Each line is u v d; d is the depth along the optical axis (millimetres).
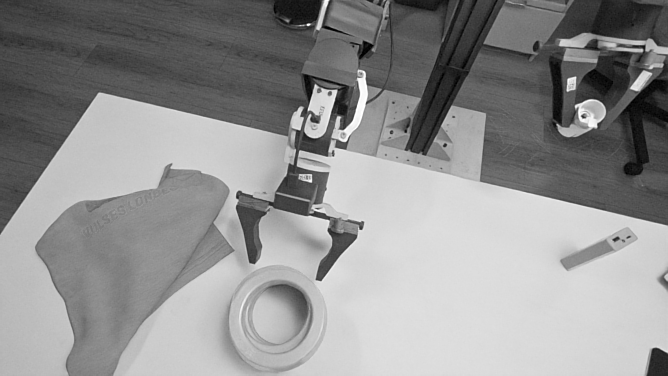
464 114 1085
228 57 1773
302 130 405
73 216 574
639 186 1559
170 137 690
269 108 1650
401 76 1771
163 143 683
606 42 400
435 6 1961
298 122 460
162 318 549
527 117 1696
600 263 620
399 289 585
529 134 1653
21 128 1544
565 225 648
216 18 1887
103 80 1676
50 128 1550
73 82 1663
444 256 612
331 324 557
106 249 569
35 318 541
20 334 531
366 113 1070
